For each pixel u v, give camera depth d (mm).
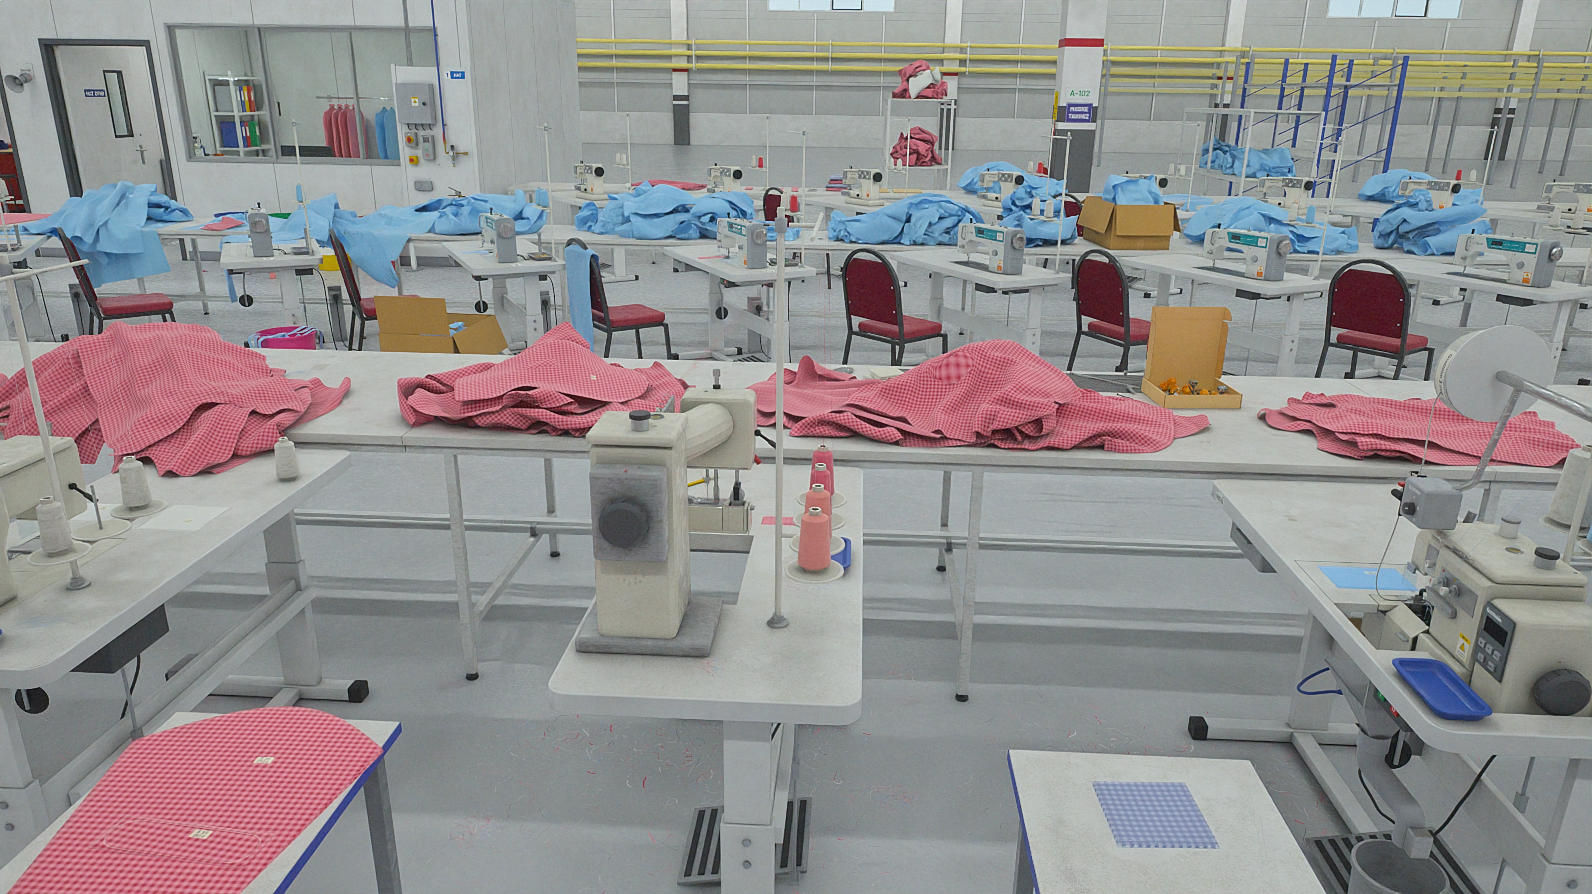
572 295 6128
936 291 6987
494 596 3379
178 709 2444
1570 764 1832
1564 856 1869
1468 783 2226
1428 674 1881
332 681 3126
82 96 10651
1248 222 7003
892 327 5935
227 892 1411
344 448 3007
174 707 2432
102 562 2249
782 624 2020
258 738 1747
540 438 2966
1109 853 1517
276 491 2657
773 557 2324
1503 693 1819
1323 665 2896
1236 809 1615
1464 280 6114
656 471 1774
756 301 7210
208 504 2568
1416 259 6963
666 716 1790
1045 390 3023
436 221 7394
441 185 10135
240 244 6748
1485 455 1951
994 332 6519
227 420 2892
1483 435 3011
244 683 3108
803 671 1868
